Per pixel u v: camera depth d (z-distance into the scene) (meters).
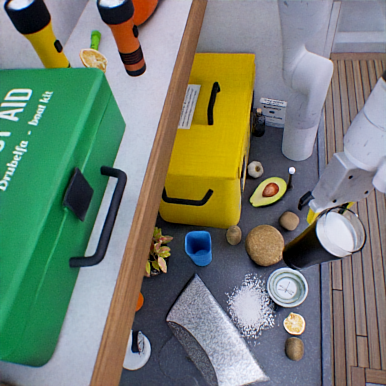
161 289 0.926
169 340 0.854
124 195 0.451
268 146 1.116
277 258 0.883
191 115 0.869
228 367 0.787
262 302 0.873
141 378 0.821
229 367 0.787
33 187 0.348
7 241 0.319
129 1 0.469
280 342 0.821
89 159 0.406
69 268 0.378
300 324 0.831
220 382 0.777
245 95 0.879
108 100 0.446
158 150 0.443
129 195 0.450
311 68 0.809
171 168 0.795
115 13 0.467
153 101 0.532
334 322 1.674
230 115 0.852
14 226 0.327
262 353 0.814
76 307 0.383
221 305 0.884
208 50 1.039
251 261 0.931
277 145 1.113
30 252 0.314
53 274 0.349
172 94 0.491
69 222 0.373
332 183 0.496
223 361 0.795
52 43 0.470
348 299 1.718
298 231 0.956
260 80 1.103
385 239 1.845
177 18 0.634
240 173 0.811
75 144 0.376
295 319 0.839
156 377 0.818
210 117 0.829
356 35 2.555
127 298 0.366
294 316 0.843
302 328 0.826
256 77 1.096
